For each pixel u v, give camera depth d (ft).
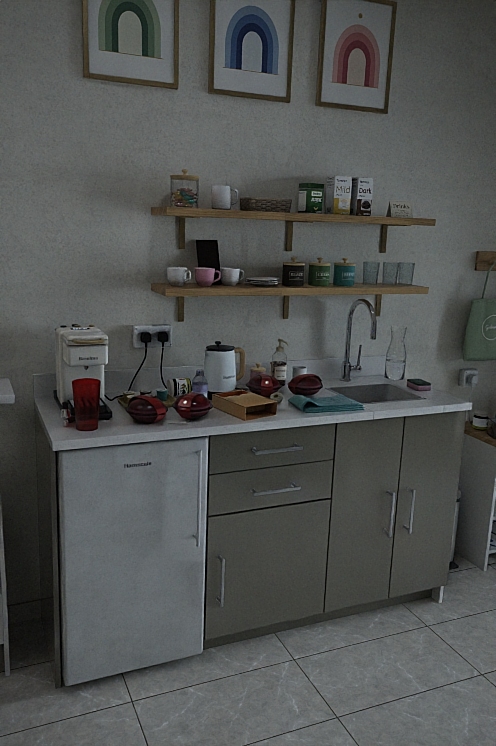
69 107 7.466
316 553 8.202
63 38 7.294
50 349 7.967
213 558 7.624
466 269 10.194
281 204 8.175
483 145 9.809
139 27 7.537
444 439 8.624
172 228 8.231
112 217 7.914
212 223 8.422
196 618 7.688
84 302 8.003
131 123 7.766
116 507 6.984
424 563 8.970
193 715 7.066
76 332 7.150
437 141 9.480
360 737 6.861
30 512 8.313
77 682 7.259
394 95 9.047
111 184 7.827
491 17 9.380
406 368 10.159
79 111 7.516
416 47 9.019
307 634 8.508
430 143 9.441
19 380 7.904
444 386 10.538
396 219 8.728
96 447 6.779
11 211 7.463
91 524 6.914
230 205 8.040
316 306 9.291
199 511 7.227
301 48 8.383
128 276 8.145
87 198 7.754
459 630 8.733
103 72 7.489
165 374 8.578
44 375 7.968
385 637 8.515
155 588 7.385
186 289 7.792
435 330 10.219
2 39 7.069
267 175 8.574
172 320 8.495
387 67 8.868
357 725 7.020
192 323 8.612
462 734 6.966
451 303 10.226
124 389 8.403
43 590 8.138
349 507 8.250
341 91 8.682
